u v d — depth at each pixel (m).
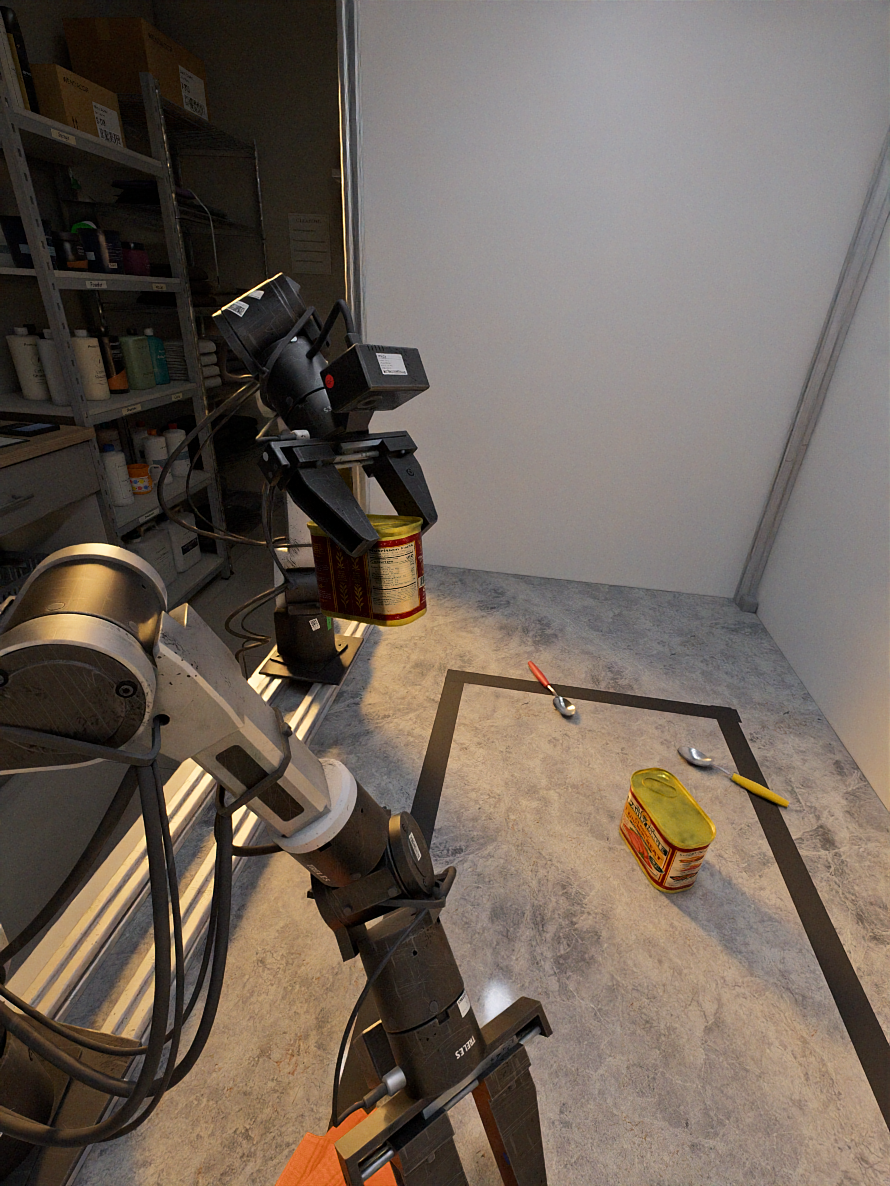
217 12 2.448
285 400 0.448
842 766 0.780
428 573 1.258
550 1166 0.404
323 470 0.422
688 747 0.786
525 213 0.958
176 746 0.259
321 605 0.491
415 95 0.907
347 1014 0.482
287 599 0.811
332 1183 0.382
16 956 1.184
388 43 0.883
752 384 1.024
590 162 0.912
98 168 2.241
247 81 2.548
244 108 2.595
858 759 0.782
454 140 0.927
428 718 0.826
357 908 0.361
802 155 0.868
